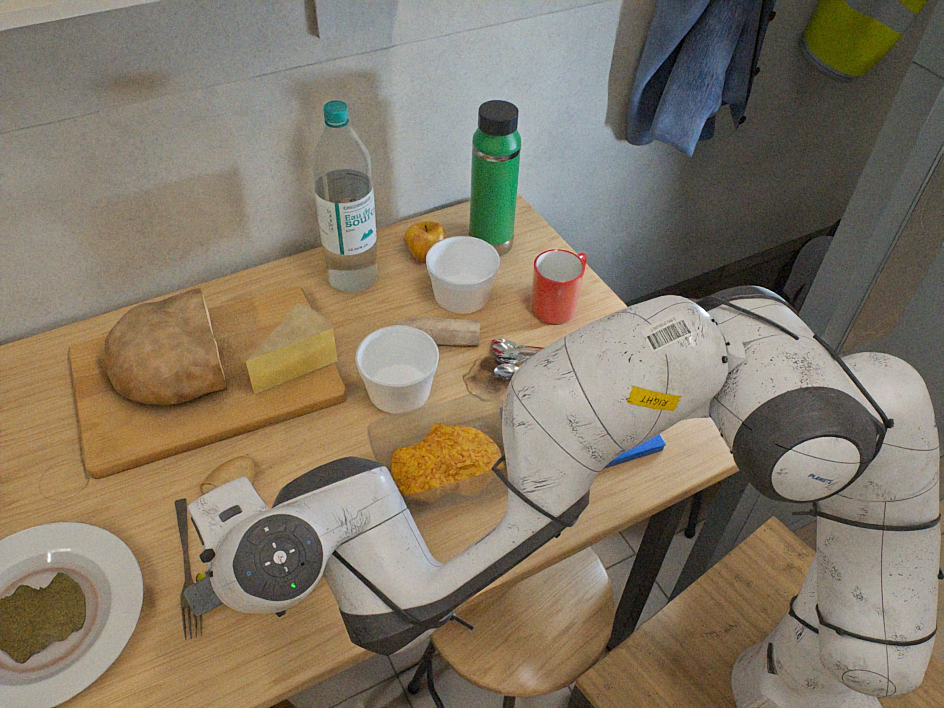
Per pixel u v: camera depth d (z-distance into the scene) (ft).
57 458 3.587
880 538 2.421
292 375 3.838
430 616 2.301
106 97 3.587
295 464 3.609
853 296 3.143
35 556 3.215
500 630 4.088
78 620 3.037
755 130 6.019
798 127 6.255
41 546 3.234
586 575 4.314
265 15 3.686
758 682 3.394
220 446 3.662
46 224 3.847
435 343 3.796
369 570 2.314
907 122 2.601
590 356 2.092
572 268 4.236
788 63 5.685
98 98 3.572
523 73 4.624
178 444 3.578
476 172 4.240
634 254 6.334
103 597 3.131
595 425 2.084
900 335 3.637
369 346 3.837
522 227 4.811
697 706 3.565
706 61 4.458
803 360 2.078
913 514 2.361
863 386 2.127
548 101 4.855
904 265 3.152
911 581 2.482
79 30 3.348
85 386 3.781
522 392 2.163
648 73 4.693
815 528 5.176
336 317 4.247
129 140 3.771
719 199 6.391
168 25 3.509
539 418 2.124
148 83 3.636
